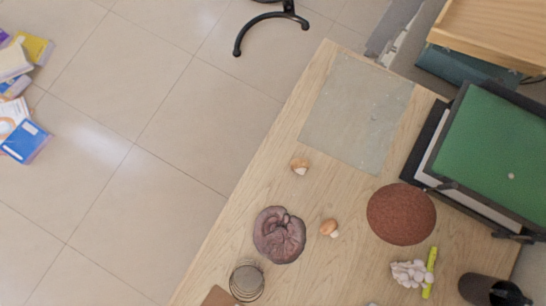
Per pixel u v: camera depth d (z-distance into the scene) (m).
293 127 0.790
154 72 1.631
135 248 1.435
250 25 1.641
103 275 1.409
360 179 0.759
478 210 0.723
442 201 0.730
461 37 0.715
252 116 1.574
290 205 0.746
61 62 1.647
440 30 0.731
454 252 0.720
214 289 0.702
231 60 1.644
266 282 0.708
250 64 1.638
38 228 1.457
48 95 1.605
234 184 1.498
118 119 1.574
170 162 1.524
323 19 1.696
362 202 0.747
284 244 0.711
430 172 0.636
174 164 1.521
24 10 1.718
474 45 0.708
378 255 0.720
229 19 1.699
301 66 1.634
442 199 0.718
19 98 1.571
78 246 1.438
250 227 0.735
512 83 0.784
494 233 0.718
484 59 0.736
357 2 1.718
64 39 1.677
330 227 0.689
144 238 1.444
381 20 1.346
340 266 0.715
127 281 1.403
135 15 1.707
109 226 1.457
